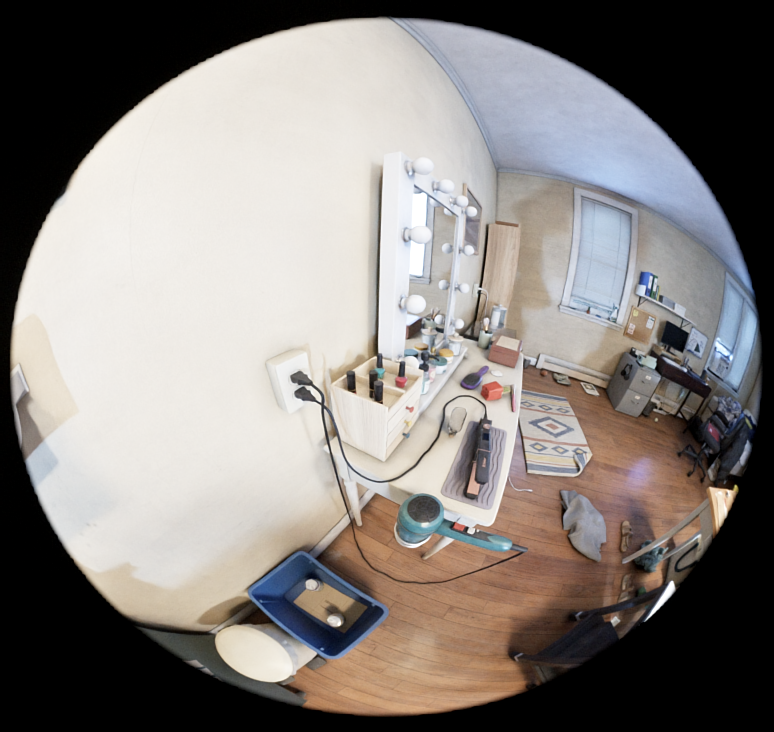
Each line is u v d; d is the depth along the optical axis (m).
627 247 1.257
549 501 0.952
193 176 0.132
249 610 0.355
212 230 0.203
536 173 1.438
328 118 0.219
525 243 2.004
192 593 0.184
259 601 0.343
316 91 0.148
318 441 0.570
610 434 1.359
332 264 0.423
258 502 0.416
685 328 0.998
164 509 0.201
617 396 1.686
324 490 0.669
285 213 0.286
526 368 2.509
